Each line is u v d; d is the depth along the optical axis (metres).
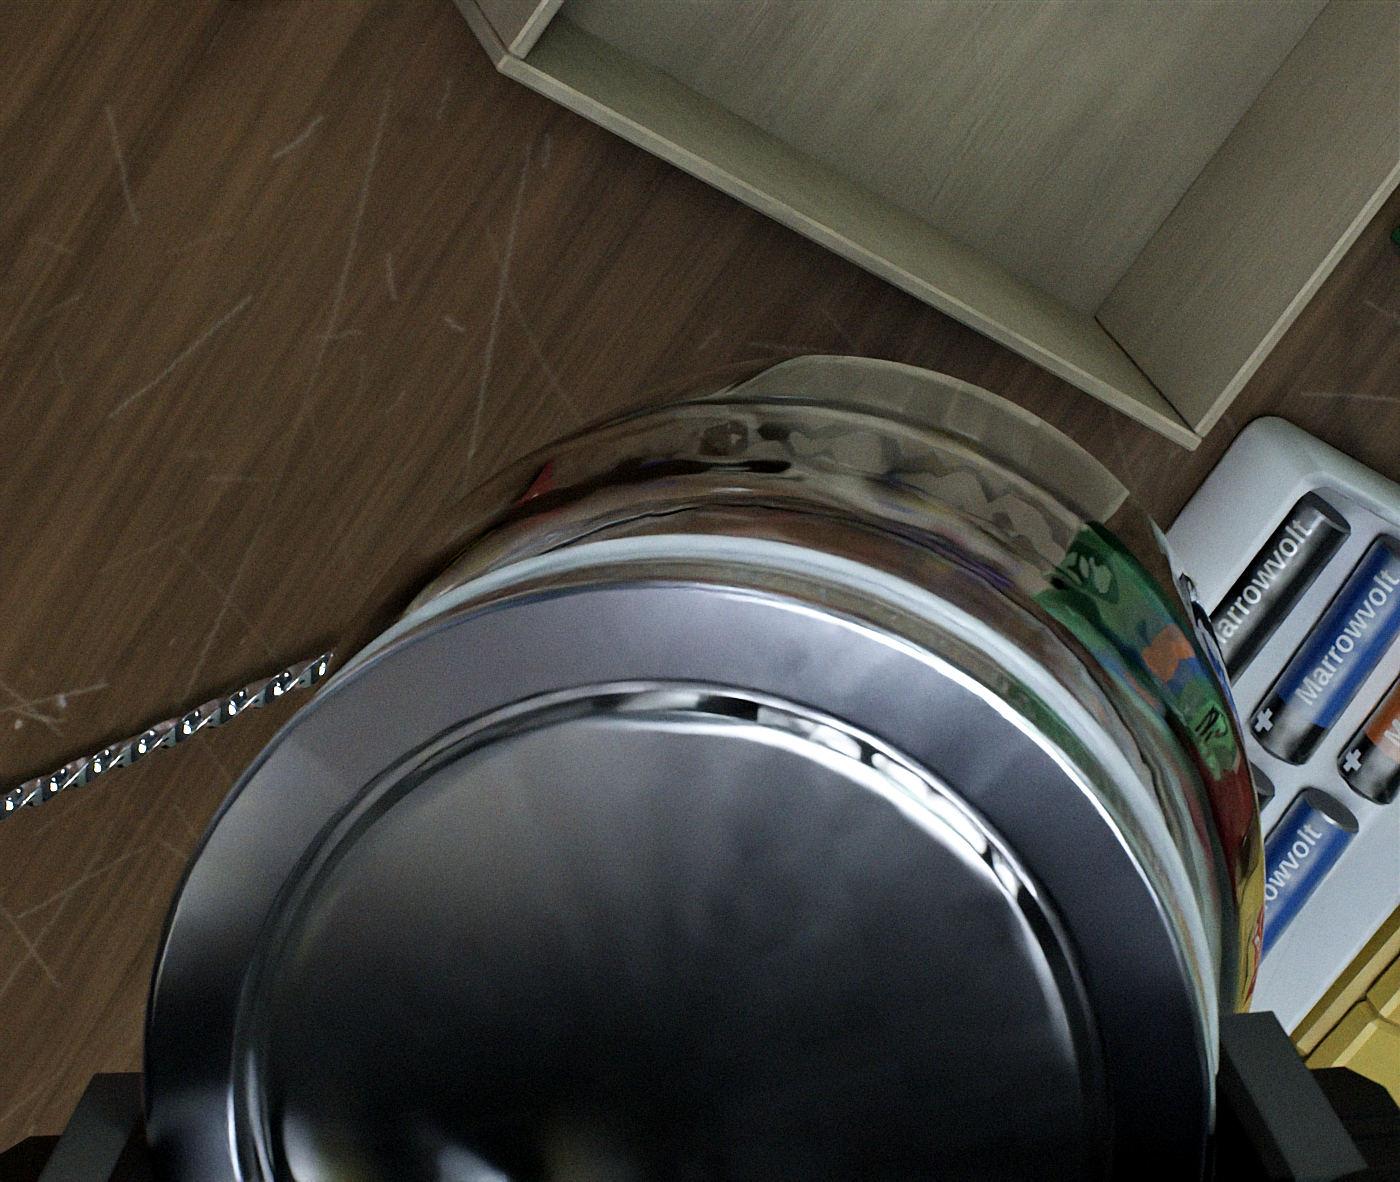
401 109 0.480
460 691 0.195
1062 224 0.531
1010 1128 0.195
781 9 0.488
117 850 0.544
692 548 0.207
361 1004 0.200
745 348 0.527
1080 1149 0.195
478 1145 0.200
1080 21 0.508
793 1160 0.197
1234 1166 0.201
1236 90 0.526
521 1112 0.199
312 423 0.507
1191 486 0.578
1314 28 0.522
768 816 0.194
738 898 0.195
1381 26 0.508
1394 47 0.504
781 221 0.461
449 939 0.198
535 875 0.197
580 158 0.496
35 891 0.543
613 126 0.442
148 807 0.540
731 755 0.194
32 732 0.523
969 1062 0.195
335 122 0.477
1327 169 0.507
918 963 0.194
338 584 0.527
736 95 0.495
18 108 0.458
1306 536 0.572
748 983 0.196
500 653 0.194
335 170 0.482
